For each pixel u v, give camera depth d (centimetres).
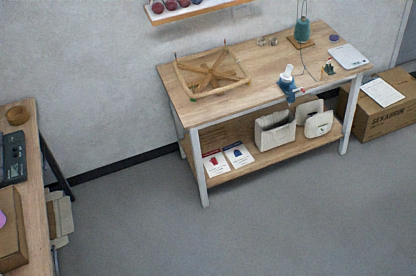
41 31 215.8
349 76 252.3
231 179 294.5
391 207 273.2
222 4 226.1
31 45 218.3
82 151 278.6
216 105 228.1
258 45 267.3
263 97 231.4
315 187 286.9
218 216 273.2
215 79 241.6
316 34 274.3
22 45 216.4
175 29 247.7
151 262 251.9
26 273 157.3
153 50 250.8
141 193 288.8
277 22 276.2
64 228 249.0
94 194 289.7
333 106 344.7
